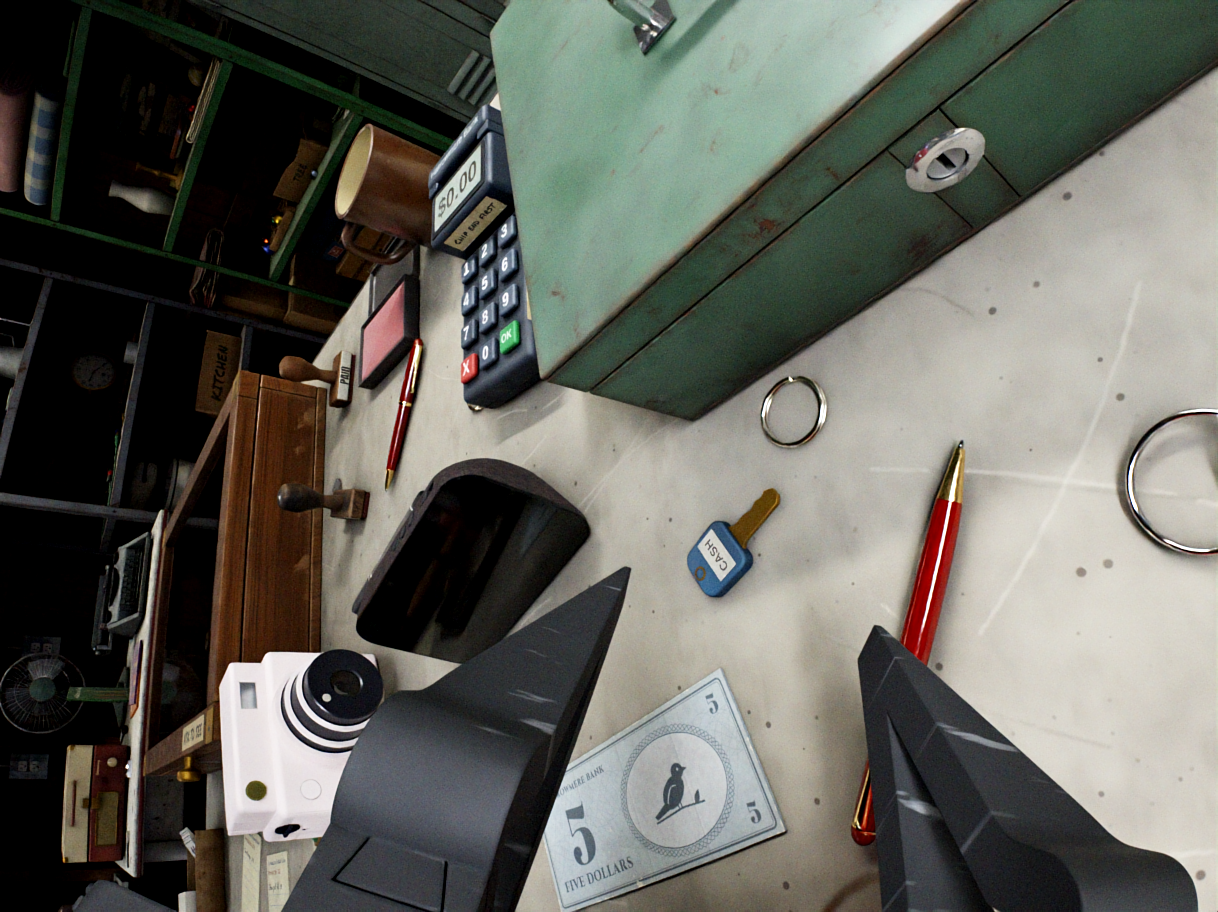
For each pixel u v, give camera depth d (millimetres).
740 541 281
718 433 307
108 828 1740
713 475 305
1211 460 162
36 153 1865
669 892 280
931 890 102
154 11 1903
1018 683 192
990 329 218
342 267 2568
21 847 1936
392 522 586
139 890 2030
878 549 237
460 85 1892
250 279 2476
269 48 2134
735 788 264
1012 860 80
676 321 245
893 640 131
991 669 199
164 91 2108
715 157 206
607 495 361
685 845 277
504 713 91
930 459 228
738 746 266
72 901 1958
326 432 788
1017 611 197
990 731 105
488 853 70
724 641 284
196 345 2872
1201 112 172
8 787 1934
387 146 529
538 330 271
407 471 579
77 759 1762
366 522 635
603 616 121
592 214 255
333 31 1684
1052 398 199
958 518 211
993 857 83
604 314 238
